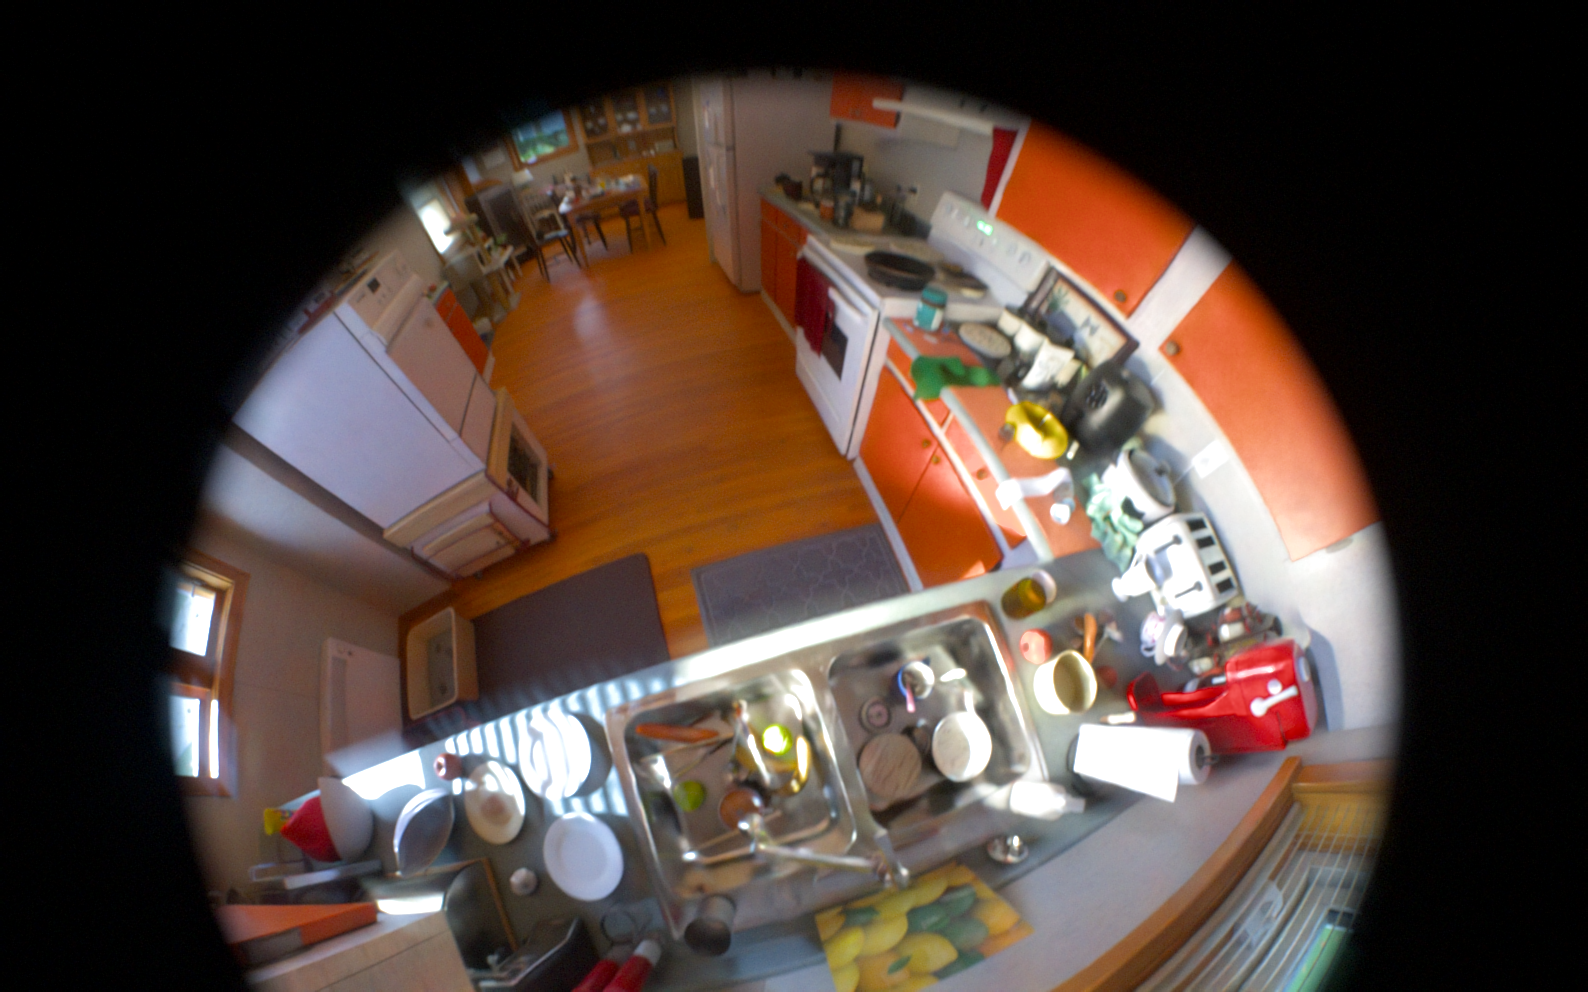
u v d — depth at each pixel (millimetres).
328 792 496
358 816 546
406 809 522
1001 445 837
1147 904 325
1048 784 585
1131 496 711
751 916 623
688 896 628
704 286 2136
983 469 928
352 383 452
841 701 872
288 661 748
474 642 1524
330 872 423
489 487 1094
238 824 409
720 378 1880
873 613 733
